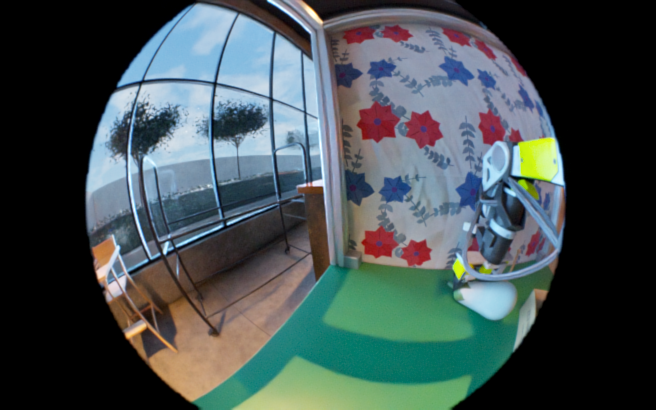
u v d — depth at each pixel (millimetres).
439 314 162
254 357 123
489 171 127
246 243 1682
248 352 510
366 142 292
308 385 87
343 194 334
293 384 87
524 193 50
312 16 143
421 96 206
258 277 1295
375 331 173
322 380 96
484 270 114
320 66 247
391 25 146
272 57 1650
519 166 55
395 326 173
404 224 300
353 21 160
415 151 250
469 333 88
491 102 113
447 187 235
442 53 129
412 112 228
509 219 82
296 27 1608
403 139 255
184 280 876
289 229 2480
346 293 272
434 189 250
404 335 150
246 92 1483
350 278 317
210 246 1227
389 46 184
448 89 168
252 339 621
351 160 319
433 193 253
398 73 208
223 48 836
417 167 257
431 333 132
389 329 170
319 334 181
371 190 316
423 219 276
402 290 251
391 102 240
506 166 78
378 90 243
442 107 192
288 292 1112
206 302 843
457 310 149
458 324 120
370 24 164
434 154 232
